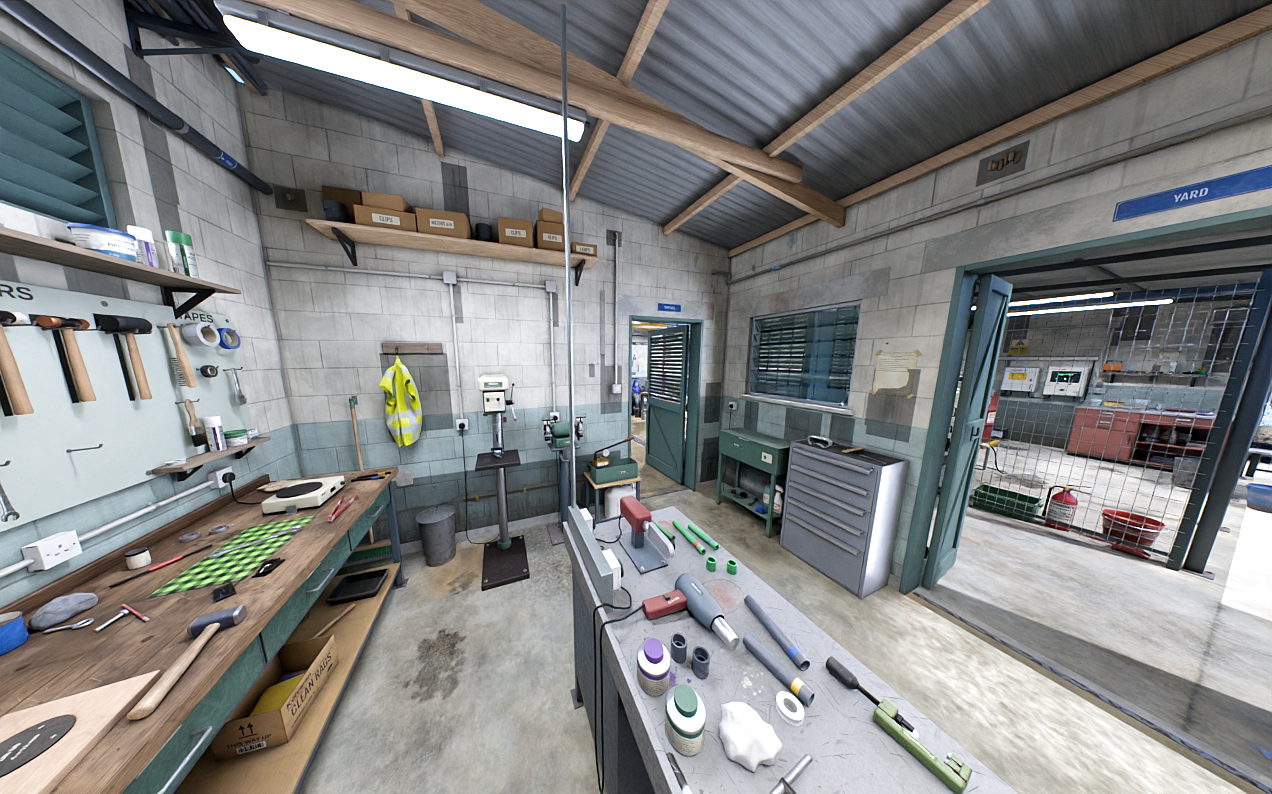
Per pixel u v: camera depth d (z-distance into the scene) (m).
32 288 0.850
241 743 0.996
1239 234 1.913
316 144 1.801
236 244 1.597
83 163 1.048
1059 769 1.080
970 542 2.448
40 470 0.846
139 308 1.119
